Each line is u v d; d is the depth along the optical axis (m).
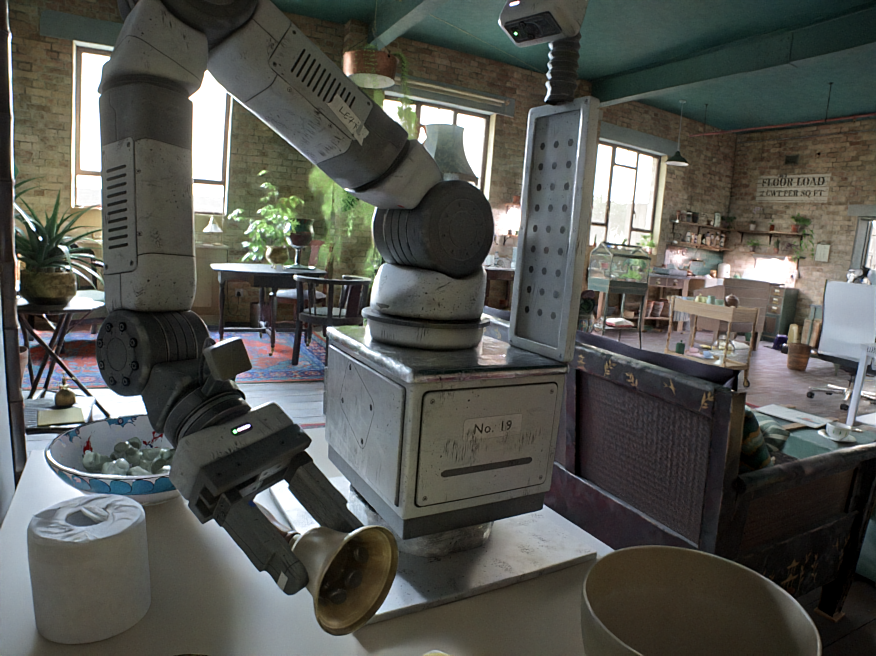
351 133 0.568
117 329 0.428
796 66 5.124
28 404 2.340
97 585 0.462
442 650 0.514
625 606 0.496
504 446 0.629
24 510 0.672
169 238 0.445
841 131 7.954
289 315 6.661
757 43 5.404
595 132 0.609
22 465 0.949
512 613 0.579
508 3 0.592
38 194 5.223
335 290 6.627
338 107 0.555
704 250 9.697
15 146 5.054
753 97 7.365
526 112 7.563
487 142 7.527
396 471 0.584
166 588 0.560
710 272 9.713
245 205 6.184
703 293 7.246
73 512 0.499
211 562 0.617
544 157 0.672
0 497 0.769
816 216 8.368
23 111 5.028
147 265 0.427
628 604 0.497
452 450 0.594
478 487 0.622
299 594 0.579
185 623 0.511
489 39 6.426
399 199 0.626
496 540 0.710
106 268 0.439
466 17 5.810
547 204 0.670
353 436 0.686
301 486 0.441
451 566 0.642
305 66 0.526
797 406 4.540
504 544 0.701
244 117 5.981
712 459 1.230
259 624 0.524
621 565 0.495
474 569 0.639
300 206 6.466
